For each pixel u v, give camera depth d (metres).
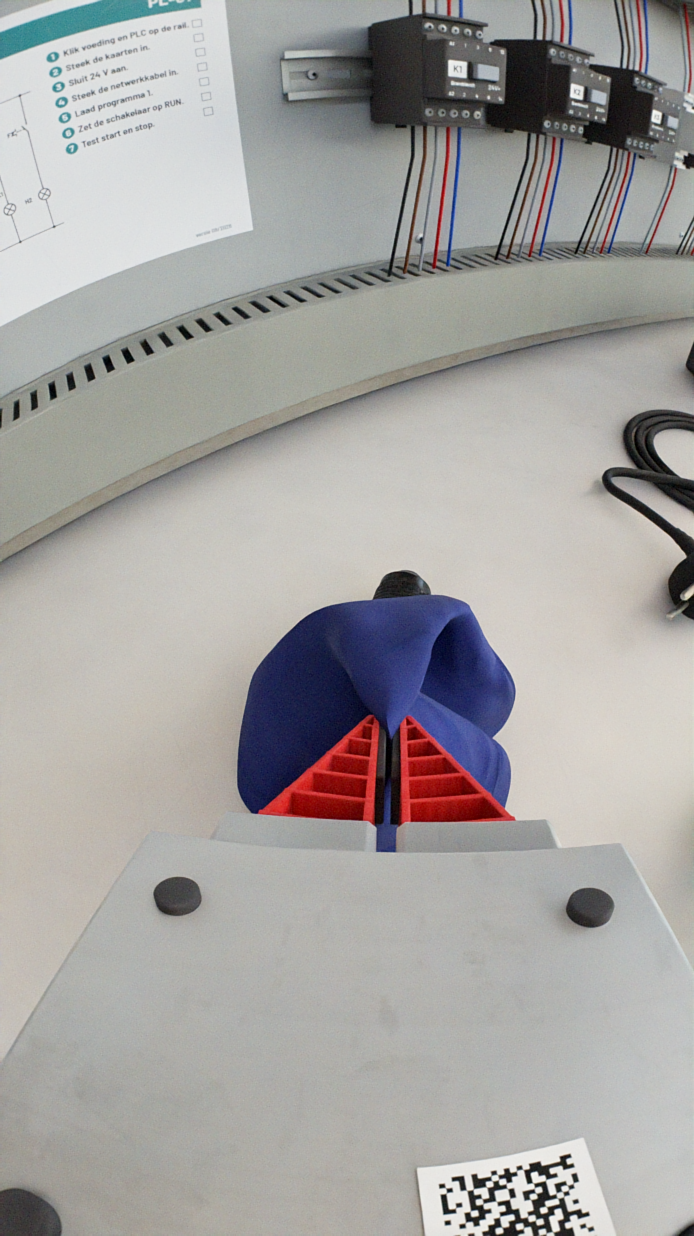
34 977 0.165
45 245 0.192
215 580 0.286
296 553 0.294
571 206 0.339
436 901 0.057
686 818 0.201
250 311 0.275
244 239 0.258
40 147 0.145
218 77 0.160
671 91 0.219
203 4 0.114
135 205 0.204
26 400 0.241
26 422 0.224
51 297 0.219
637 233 0.394
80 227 0.196
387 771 0.127
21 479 0.246
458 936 0.051
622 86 0.200
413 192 0.280
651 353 0.440
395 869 0.063
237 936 0.050
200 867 0.062
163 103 0.160
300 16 0.141
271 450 0.347
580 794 0.213
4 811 0.210
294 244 0.277
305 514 0.311
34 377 0.250
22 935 0.176
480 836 0.080
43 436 0.236
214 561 0.293
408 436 0.351
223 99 0.173
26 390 0.248
